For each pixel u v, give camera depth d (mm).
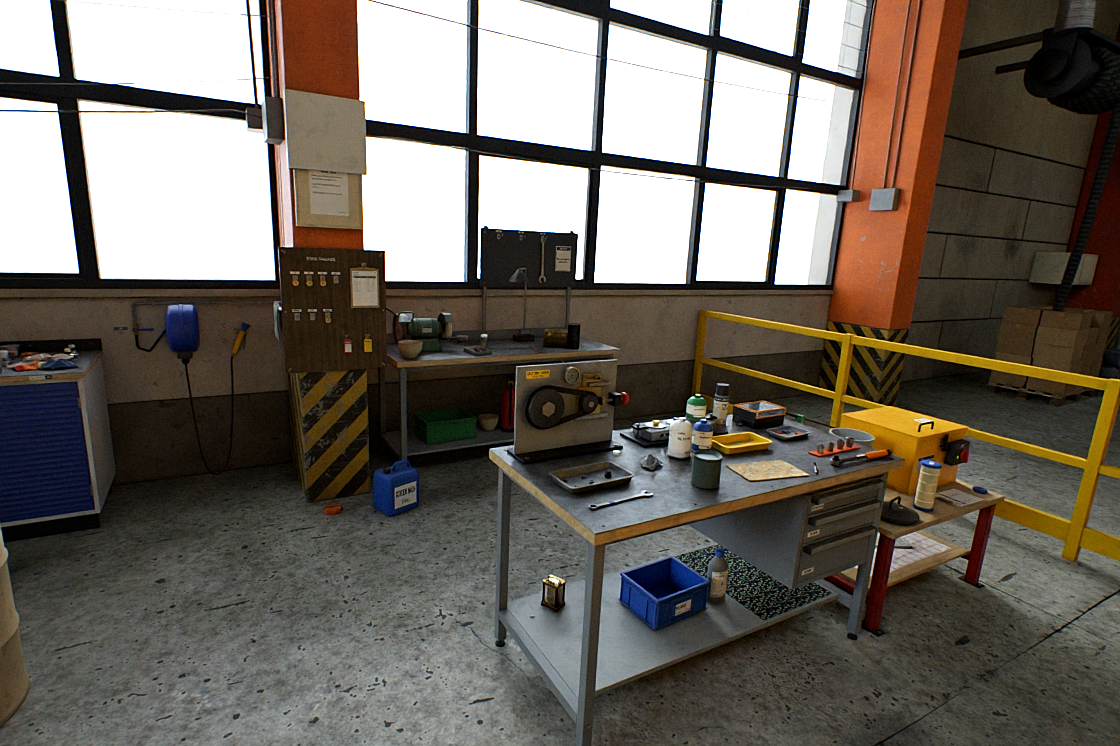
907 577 2924
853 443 2588
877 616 2745
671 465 2295
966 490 3141
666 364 6064
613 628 2414
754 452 2489
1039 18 8052
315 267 3487
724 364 5827
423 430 4467
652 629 2419
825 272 7168
